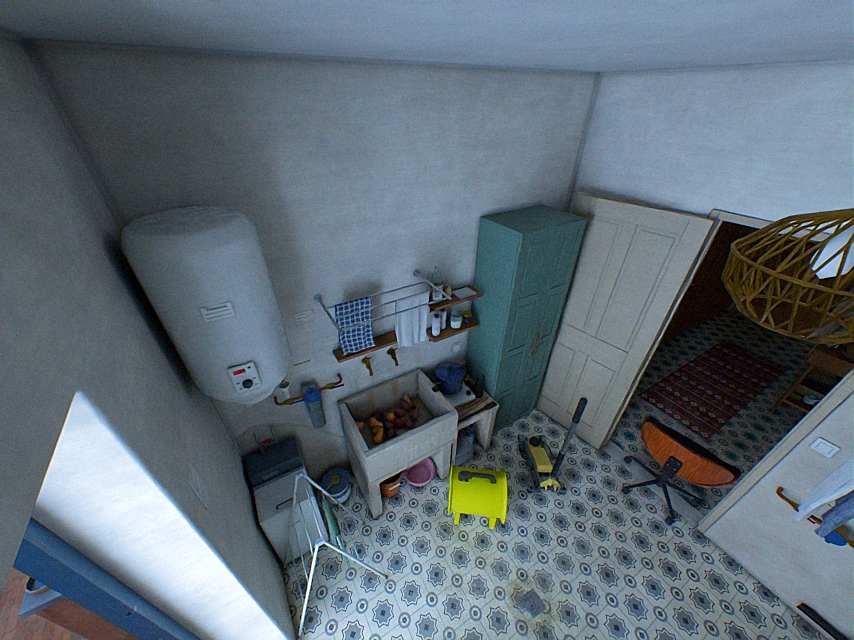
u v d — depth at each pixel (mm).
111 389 826
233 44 1083
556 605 2114
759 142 1634
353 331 1982
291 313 1886
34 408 556
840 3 578
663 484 2654
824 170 1487
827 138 1454
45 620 2041
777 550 2082
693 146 1857
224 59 1240
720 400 3551
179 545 1064
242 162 1423
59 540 838
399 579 2223
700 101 1777
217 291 1197
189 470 1169
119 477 846
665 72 1868
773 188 1639
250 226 1282
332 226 1760
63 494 794
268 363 1476
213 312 1224
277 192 1548
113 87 1135
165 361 1313
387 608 2097
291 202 1600
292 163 1521
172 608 1196
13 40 937
